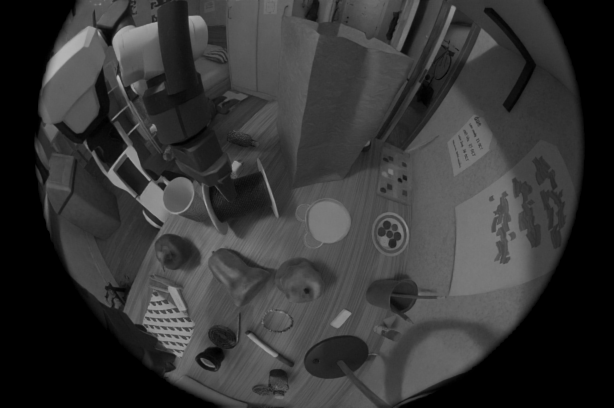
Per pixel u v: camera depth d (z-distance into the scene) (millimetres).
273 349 128
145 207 333
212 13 1685
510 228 82
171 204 231
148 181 390
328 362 102
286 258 286
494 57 171
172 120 133
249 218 330
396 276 271
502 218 110
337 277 270
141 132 907
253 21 1186
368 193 427
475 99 265
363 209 392
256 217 336
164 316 94
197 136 176
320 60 155
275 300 218
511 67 116
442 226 268
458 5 140
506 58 126
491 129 197
